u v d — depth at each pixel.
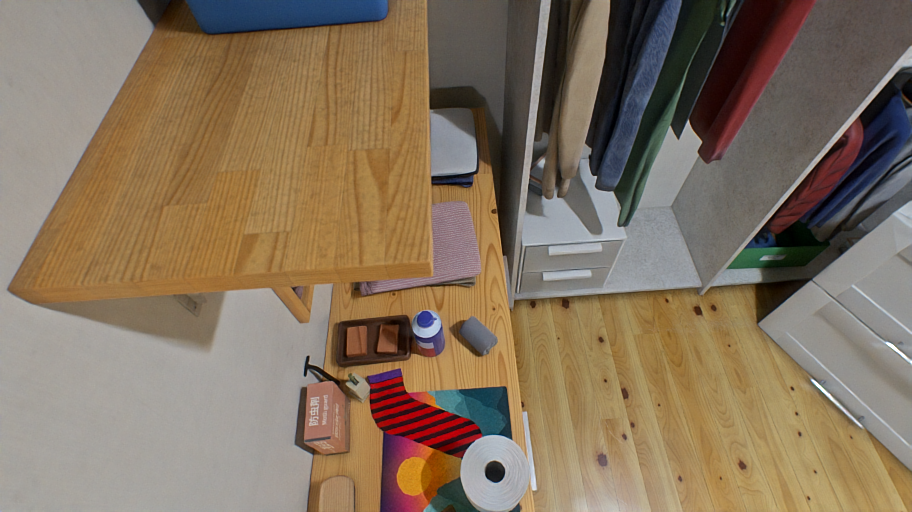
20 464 0.339
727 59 1.179
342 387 1.018
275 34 0.512
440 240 1.182
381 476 0.916
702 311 1.967
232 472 0.631
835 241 2.077
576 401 1.772
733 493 1.584
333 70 0.472
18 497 0.336
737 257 1.923
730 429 1.700
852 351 1.597
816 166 1.402
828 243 1.876
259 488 0.705
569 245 1.668
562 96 1.041
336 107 0.440
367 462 0.931
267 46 0.500
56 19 0.397
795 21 0.939
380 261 0.341
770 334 1.882
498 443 0.834
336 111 0.436
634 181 1.345
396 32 0.508
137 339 0.467
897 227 1.290
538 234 1.678
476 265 1.127
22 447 0.341
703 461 1.643
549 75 1.345
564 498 1.590
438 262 1.141
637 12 0.936
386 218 0.363
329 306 1.128
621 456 1.659
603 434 1.703
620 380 1.813
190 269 0.341
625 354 1.871
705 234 1.920
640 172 1.317
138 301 0.472
